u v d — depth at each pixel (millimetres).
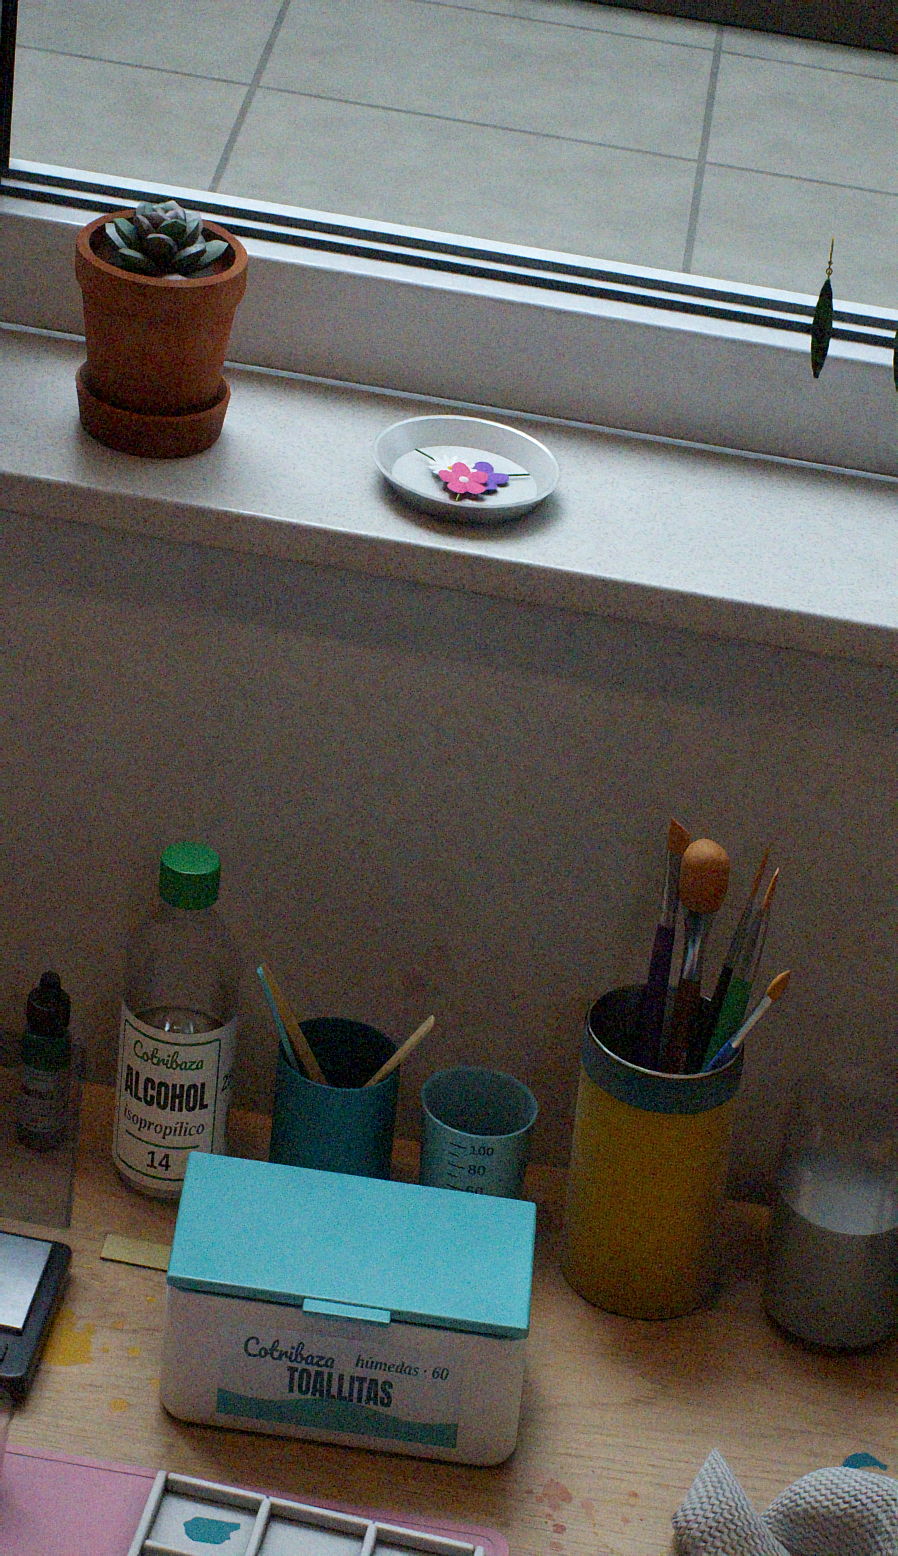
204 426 2161
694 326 2231
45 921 2226
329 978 2219
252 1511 1941
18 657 2176
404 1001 2219
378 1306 1967
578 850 2178
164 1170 2129
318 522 2121
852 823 2157
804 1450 2036
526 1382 2054
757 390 2233
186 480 2142
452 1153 2101
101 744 2188
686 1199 2086
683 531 2162
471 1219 2032
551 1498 1983
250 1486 1961
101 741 2187
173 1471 1967
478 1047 2223
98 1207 2129
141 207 2158
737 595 2110
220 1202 2019
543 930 2196
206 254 2154
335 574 2142
